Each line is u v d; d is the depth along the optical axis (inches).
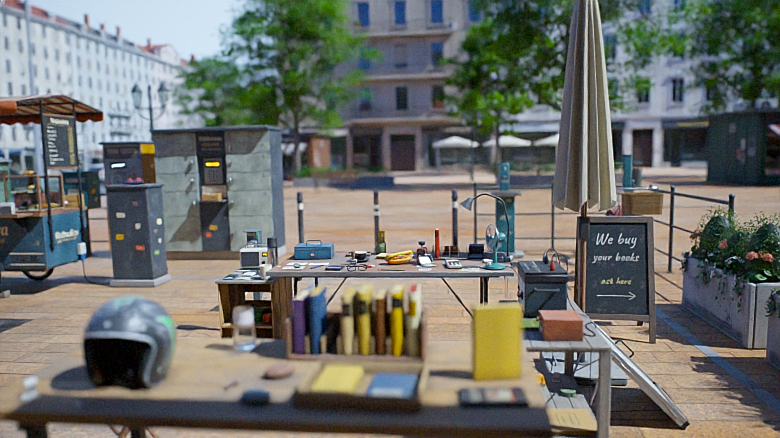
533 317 113.02
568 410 106.33
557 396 115.44
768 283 156.11
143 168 326.10
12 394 64.04
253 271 158.70
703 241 189.29
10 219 238.16
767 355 146.77
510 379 65.95
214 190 317.27
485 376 65.65
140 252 254.60
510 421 55.56
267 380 67.30
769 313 145.81
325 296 77.83
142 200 251.65
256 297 181.04
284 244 335.47
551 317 99.06
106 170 327.58
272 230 314.59
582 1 133.60
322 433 56.40
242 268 166.76
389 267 139.13
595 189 133.44
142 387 65.73
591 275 171.32
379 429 55.74
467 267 136.92
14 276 285.37
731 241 176.27
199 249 320.01
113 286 256.61
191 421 57.72
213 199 311.09
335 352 75.24
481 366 65.47
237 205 314.80
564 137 137.34
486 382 65.33
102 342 66.68
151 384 64.74
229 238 317.74
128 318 62.93
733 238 176.33
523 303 113.94
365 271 134.87
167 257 324.76
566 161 137.36
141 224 253.00
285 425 56.71
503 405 58.67
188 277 274.97
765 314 156.37
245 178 312.60
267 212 313.67
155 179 339.28
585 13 132.57
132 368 65.66
